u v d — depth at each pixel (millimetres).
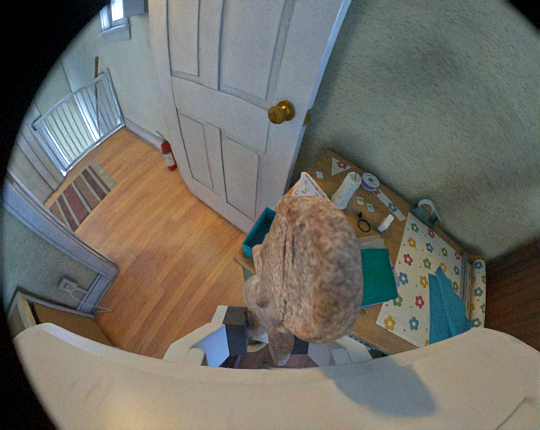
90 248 659
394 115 513
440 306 534
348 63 443
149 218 1114
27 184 489
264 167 691
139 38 488
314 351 79
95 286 725
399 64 379
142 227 1072
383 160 662
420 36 284
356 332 436
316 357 78
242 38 326
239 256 439
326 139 710
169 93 588
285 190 746
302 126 490
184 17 281
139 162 1261
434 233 673
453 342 55
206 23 297
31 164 467
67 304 529
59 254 439
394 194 694
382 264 518
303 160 849
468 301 583
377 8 267
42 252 336
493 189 484
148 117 1097
